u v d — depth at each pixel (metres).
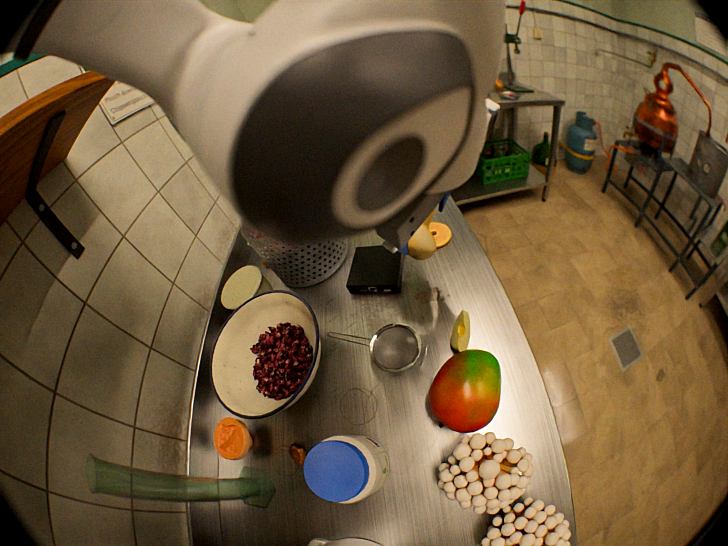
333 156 0.056
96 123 0.201
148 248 0.355
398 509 0.242
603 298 1.017
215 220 0.590
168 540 0.136
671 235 0.945
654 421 0.485
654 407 0.527
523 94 1.056
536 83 1.296
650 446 0.422
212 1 0.500
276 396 0.380
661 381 0.573
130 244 0.311
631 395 0.650
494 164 1.474
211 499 0.267
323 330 0.470
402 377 0.372
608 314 0.953
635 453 0.459
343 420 0.352
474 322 0.391
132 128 0.299
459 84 0.058
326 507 0.262
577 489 0.527
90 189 0.216
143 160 0.343
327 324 0.476
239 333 0.444
